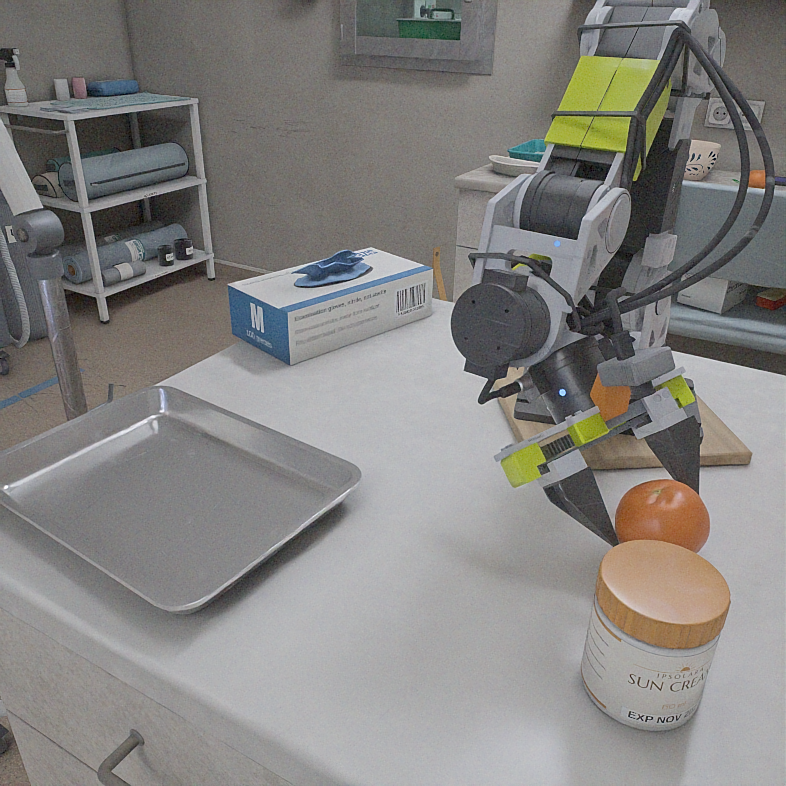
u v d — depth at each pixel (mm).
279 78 2931
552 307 516
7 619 634
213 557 570
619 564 440
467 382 840
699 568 438
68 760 699
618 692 435
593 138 538
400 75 2667
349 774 414
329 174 2993
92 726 634
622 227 535
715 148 2049
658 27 545
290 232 3217
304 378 843
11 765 1285
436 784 409
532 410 738
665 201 636
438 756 424
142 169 3016
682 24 513
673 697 425
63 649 599
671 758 426
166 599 492
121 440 717
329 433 737
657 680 419
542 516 624
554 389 546
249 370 858
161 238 3321
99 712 613
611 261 677
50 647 611
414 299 979
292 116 2972
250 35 2920
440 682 470
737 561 577
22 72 2874
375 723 443
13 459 649
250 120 3085
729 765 422
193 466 679
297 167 3060
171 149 3153
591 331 532
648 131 544
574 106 553
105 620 512
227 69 3041
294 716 446
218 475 667
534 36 2380
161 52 3180
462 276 2237
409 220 2890
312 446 663
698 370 878
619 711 441
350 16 2615
